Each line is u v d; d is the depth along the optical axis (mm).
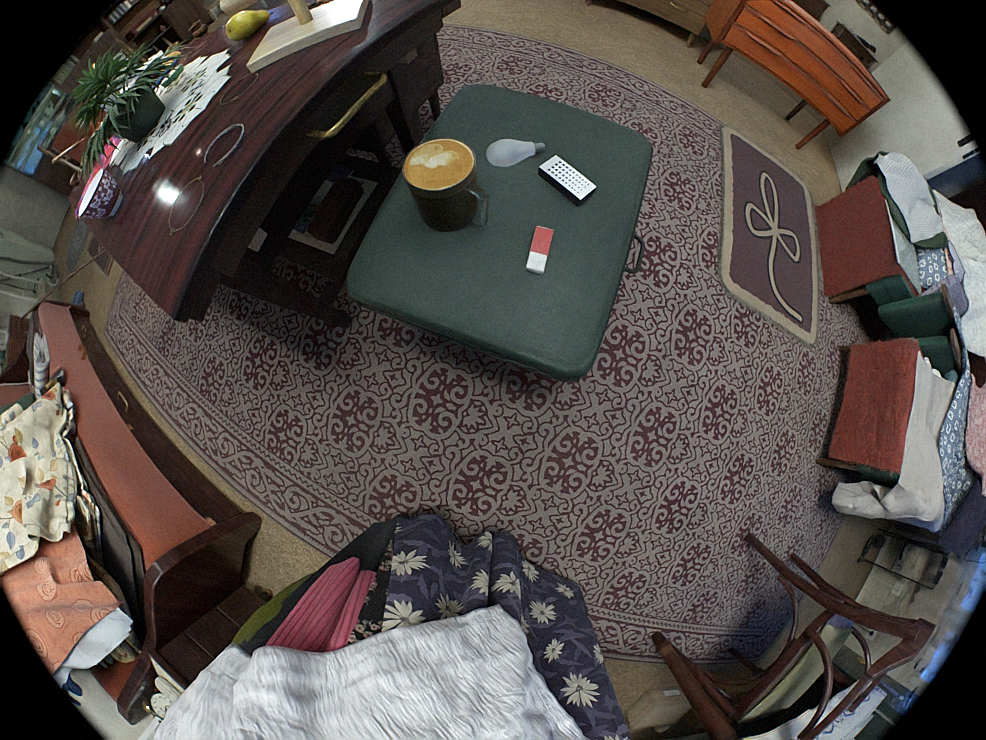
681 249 798
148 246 197
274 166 227
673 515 770
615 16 862
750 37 424
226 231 213
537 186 374
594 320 373
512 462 777
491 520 772
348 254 628
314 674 192
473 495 774
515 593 447
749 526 766
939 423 291
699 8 556
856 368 654
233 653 160
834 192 825
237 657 161
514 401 783
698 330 789
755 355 787
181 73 215
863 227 539
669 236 800
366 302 384
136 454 541
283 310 793
